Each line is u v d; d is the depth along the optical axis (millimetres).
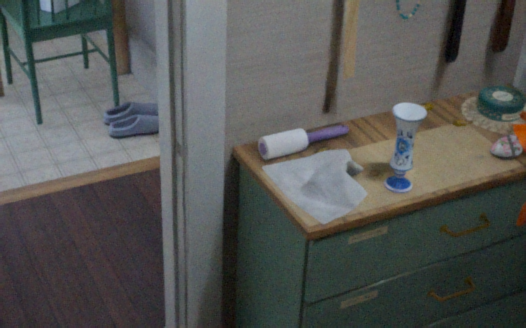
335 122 2006
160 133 1957
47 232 3084
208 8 1662
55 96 3961
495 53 2134
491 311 2099
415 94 2080
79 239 3055
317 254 1687
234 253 2080
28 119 3772
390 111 2058
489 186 1823
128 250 3012
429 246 1843
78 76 4142
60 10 3679
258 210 1866
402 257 1819
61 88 4030
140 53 3982
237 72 1799
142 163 3487
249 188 1885
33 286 2832
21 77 4113
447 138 1953
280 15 1773
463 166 1852
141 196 3296
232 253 2077
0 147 3566
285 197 1729
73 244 3030
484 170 1841
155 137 3676
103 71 4197
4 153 3527
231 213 2005
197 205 1916
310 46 1852
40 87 4032
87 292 2817
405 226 1769
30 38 3544
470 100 2117
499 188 1850
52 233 3080
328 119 1990
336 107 1982
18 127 3710
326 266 1719
